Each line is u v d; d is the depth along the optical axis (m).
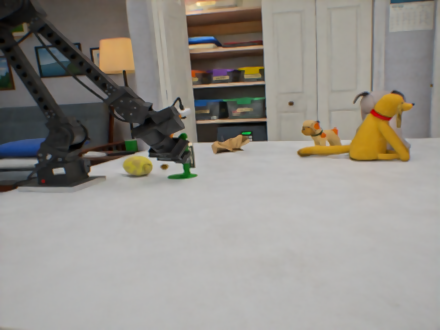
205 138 3.372
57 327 0.383
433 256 0.505
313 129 1.483
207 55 2.930
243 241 0.593
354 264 0.493
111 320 0.391
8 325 0.390
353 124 2.441
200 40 2.727
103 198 0.913
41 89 1.004
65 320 0.395
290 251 0.545
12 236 0.667
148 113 0.968
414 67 2.252
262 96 3.181
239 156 1.487
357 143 1.253
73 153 1.049
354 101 1.512
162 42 2.278
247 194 0.885
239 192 0.908
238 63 3.147
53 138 1.008
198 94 3.280
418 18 2.176
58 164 1.020
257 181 1.020
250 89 3.184
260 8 2.588
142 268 0.512
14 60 1.015
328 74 2.395
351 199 0.801
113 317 0.396
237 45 2.697
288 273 0.477
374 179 0.978
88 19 3.290
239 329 0.365
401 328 0.353
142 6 2.463
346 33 2.308
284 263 0.507
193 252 0.559
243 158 1.432
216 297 0.427
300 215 0.709
